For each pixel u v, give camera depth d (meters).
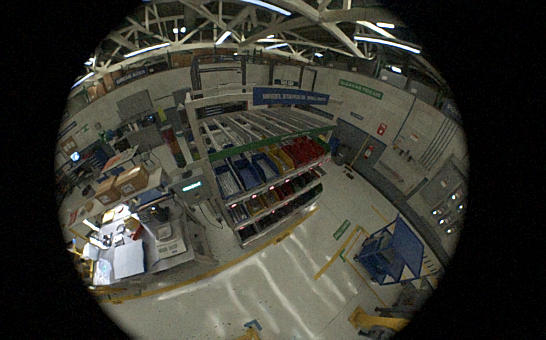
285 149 1.208
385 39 0.566
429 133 0.954
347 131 2.856
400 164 1.769
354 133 2.686
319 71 2.696
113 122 2.116
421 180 1.325
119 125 2.405
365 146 2.526
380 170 2.303
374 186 2.576
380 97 1.683
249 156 1.330
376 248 1.063
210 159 0.662
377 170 2.395
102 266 0.370
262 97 0.617
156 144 3.468
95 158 1.874
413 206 1.559
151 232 0.814
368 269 1.084
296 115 1.387
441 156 0.792
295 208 1.599
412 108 1.129
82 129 1.267
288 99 0.714
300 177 1.417
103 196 0.436
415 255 0.594
